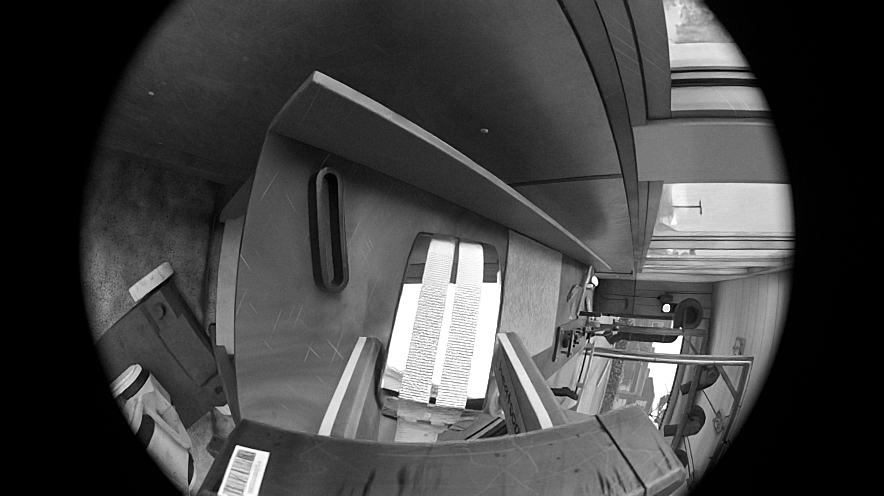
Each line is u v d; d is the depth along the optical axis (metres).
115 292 0.487
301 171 0.285
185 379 0.583
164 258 0.672
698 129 0.293
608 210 0.873
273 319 0.258
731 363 1.432
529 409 0.065
